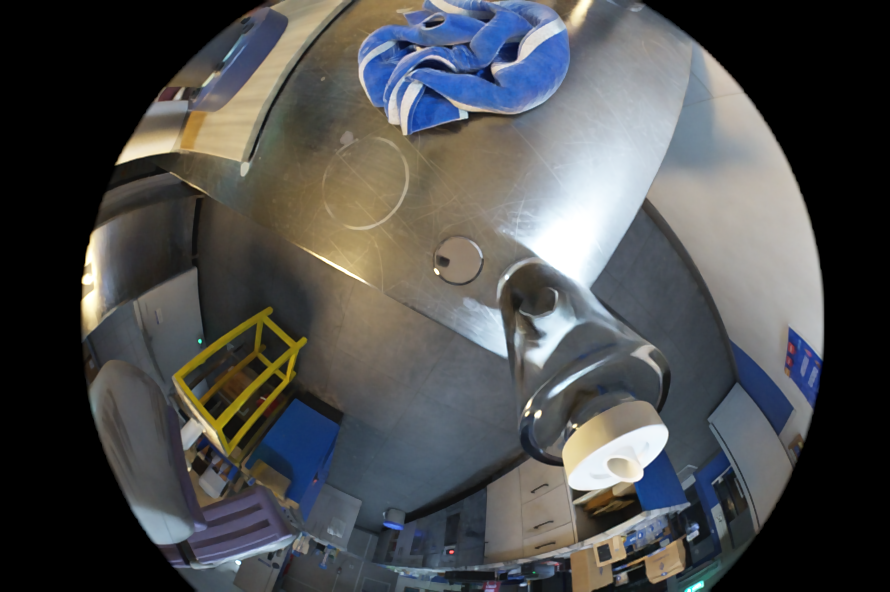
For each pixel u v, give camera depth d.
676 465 1.802
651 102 0.080
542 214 0.149
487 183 0.145
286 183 0.152
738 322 0.624
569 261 0.161
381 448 1.799
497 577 1.098
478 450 1.650
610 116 0.102
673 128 0.085
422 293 0.186
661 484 0.687
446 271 0.156
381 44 0.072
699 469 1.901
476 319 0.191
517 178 0.140
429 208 0.157
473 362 1.288
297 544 1.826
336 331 1.307
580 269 0.162
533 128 0.121
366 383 1.459
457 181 0.146
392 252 0.174
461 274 0.156
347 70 0.101
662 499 0.580
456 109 0.110
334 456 2.046
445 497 2.150
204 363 1.877
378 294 1.174
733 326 0.716
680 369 1.159
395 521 2.387
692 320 0.995
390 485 2.165
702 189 0.338
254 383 0.881
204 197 0.942
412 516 2.667
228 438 1.169
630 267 0.951
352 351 1.356
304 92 0.108
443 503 2.250
